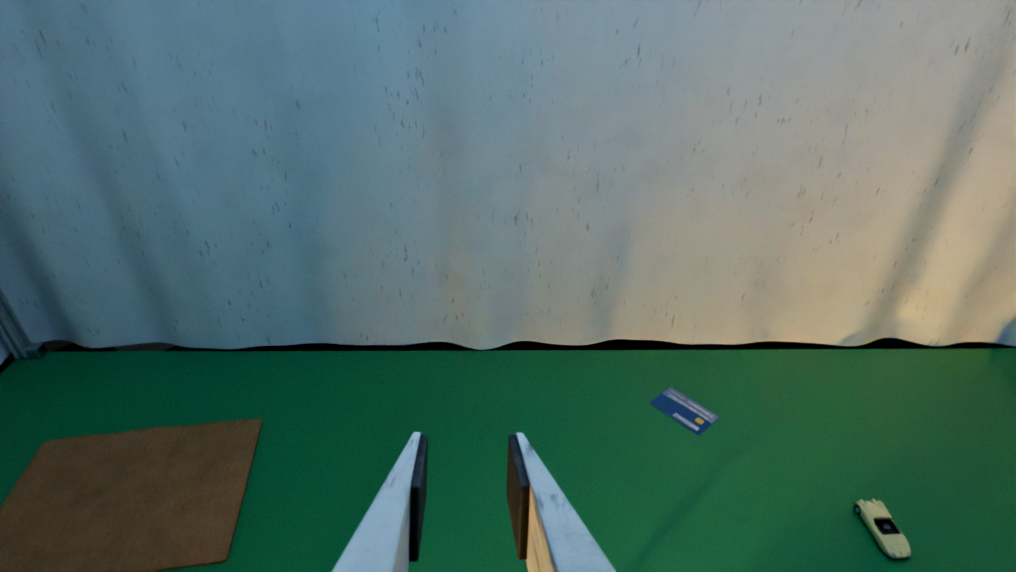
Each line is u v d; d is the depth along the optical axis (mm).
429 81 736
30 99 733
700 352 955
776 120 768
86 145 769
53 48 700
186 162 775
